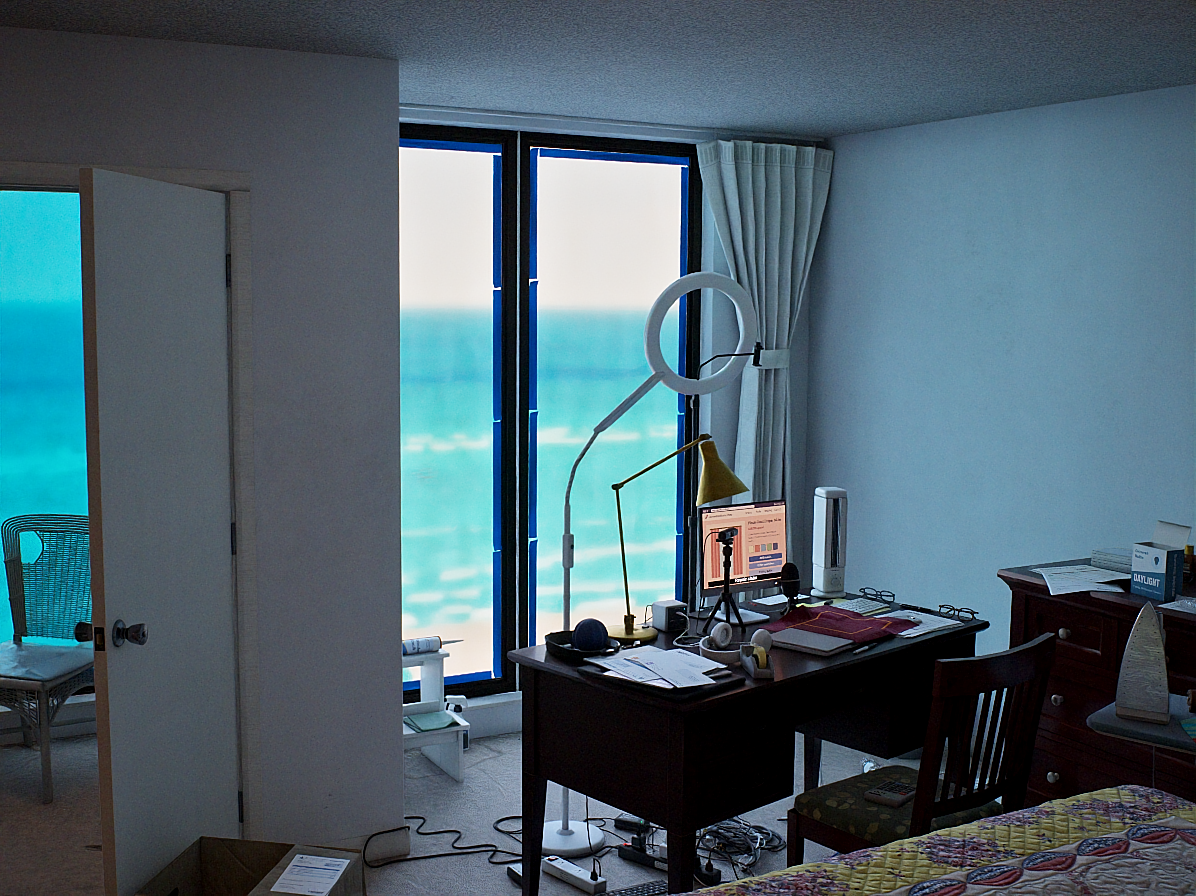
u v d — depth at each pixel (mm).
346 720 4111
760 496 5784
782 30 3495
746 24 3424
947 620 4206
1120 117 4459
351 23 3446
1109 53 3724
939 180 5224
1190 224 4243
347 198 3954
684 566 5900
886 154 5483
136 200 3216
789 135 5708
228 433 3843
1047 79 4186
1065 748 4195
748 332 4905
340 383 3999
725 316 5760
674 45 3723
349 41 3692
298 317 3918
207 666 3716
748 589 4204
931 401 5321
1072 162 4647
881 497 5607
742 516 4182
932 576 5359
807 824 3498
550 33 3569
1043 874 2211
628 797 3539
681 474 5856
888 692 3939
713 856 4243
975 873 2213
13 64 3479
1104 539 4602
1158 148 4333
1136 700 3120
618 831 4441
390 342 4062
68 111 3557
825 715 3745
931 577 5365
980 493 5110
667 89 4513
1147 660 3099
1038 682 3357
